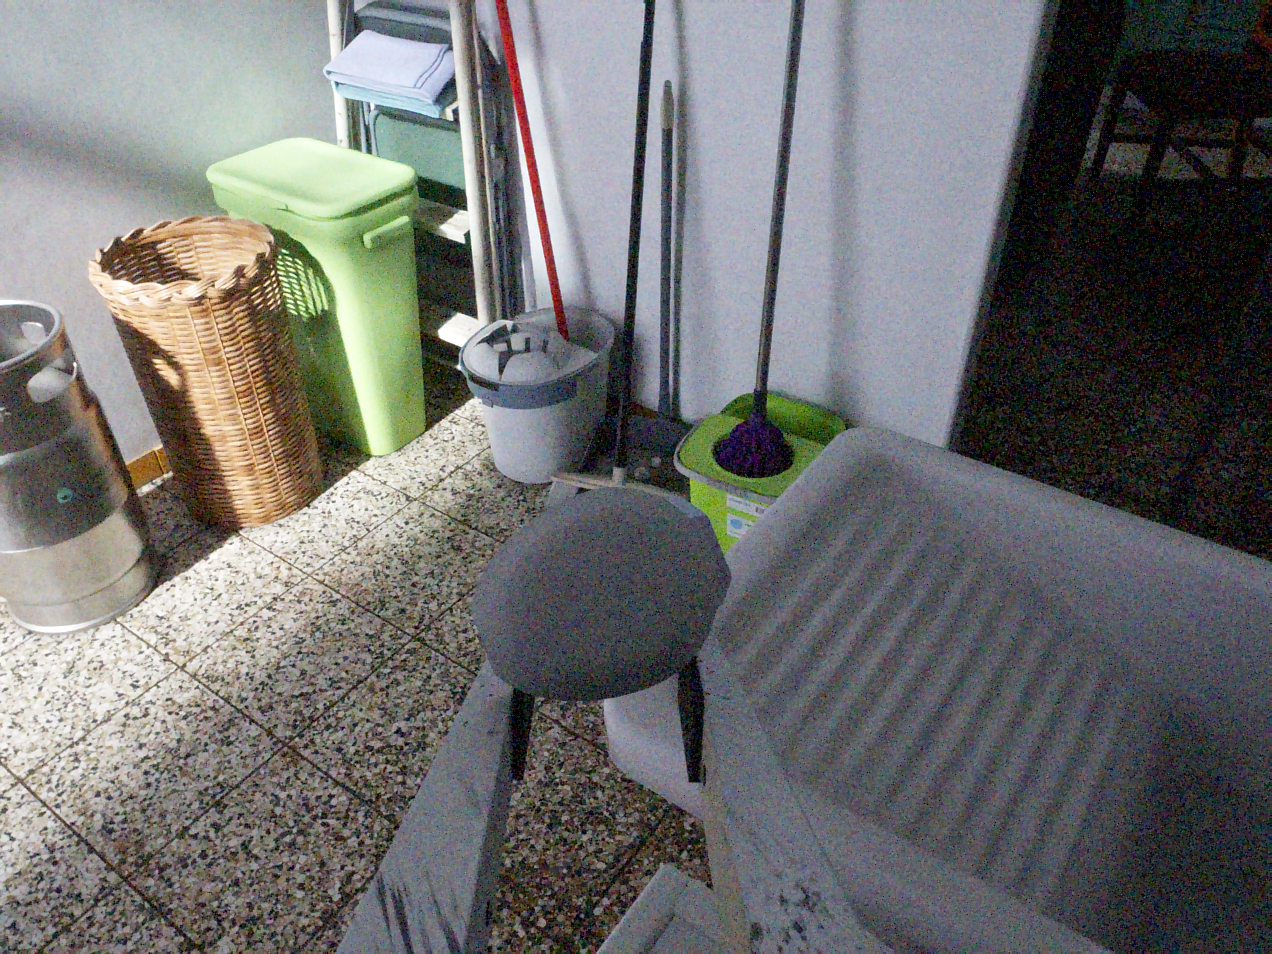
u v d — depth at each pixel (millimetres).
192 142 2127
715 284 2105
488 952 1422
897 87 1668
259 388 2117
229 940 1441
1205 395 2558
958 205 1709
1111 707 758
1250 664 746
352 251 2042
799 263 1957
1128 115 4354
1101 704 758
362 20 2210
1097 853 676
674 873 576
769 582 731
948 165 1683
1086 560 788
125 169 2029
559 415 2184
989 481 814
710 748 170
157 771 1677
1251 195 3614
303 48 2269
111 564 1903
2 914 1477
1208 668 767
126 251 2004
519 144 2228
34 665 1872
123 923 1464
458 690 1809
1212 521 2158
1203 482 2268
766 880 133
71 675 1851
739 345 2151
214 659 1878
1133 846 719
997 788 682
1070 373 2652
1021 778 689
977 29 1549
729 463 1896
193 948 1432
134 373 2021
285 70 2250
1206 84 3137
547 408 2154
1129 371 2656
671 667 181
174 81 2049
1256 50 3407
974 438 2419
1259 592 719
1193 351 2735
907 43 1623
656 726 618
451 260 2435
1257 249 3249
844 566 771
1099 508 782
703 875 1513
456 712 1769
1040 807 679
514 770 185
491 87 2161
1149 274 3115
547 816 1598
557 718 1755
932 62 1614
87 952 1430
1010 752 705
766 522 774
